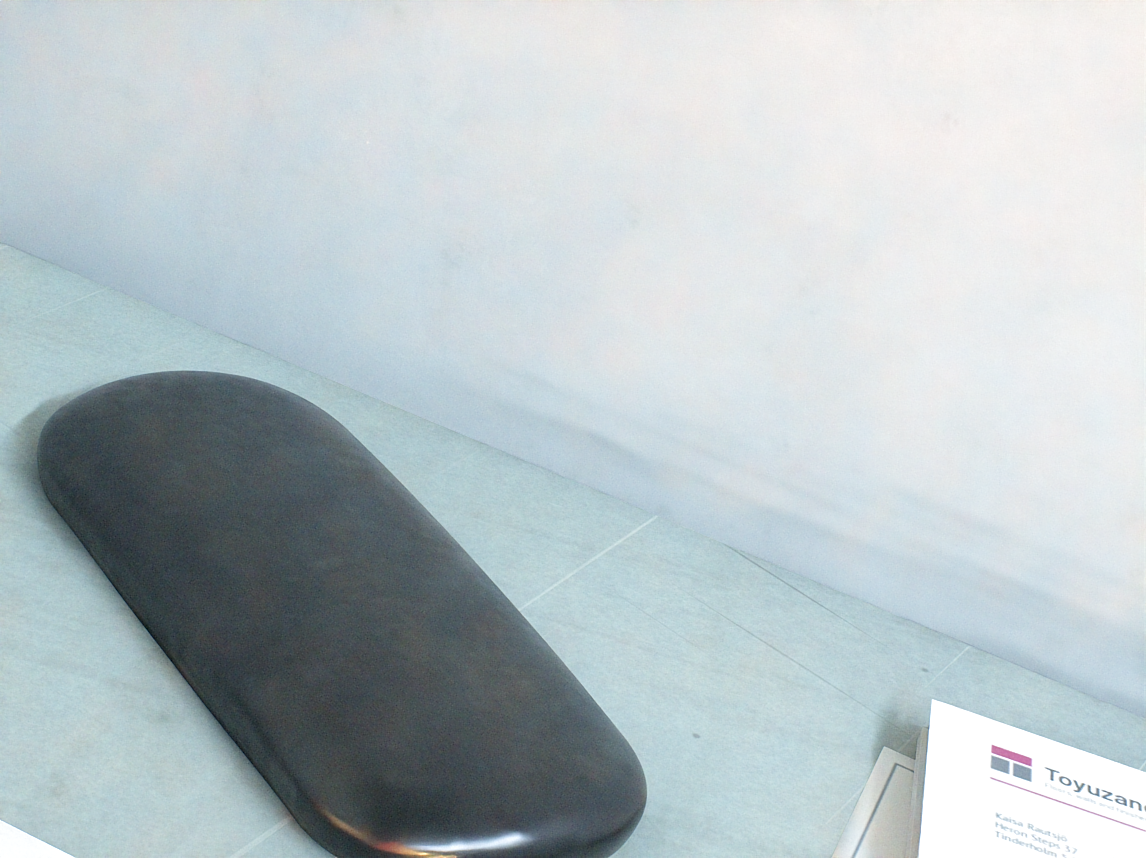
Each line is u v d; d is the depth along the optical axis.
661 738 0.812
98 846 0.699
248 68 0.918
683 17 0.866
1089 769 0.835
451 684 0.758
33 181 0.961
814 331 0.899
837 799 0.812
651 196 0.895
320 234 0.937
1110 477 0.890
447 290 0.932
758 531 0.936
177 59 0.925
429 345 0.943
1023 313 0.875
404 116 0.909
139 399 0.844
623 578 0.883
